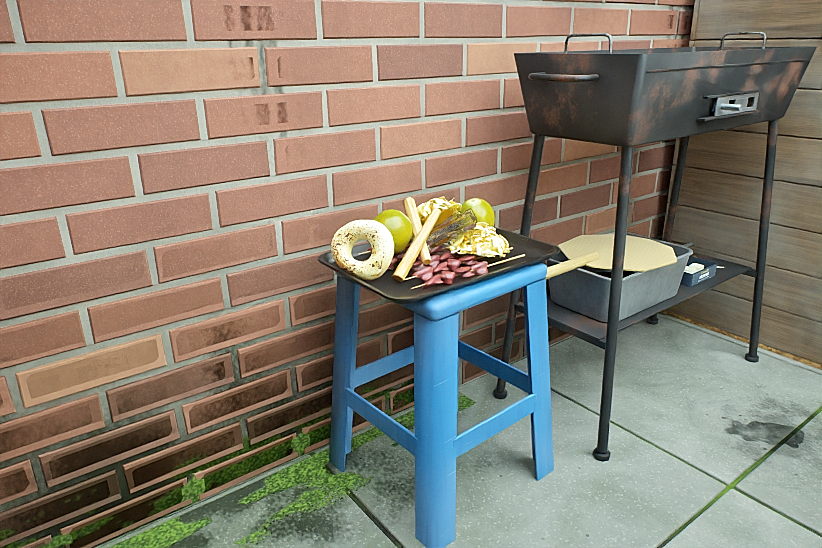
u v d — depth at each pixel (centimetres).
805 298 157.5
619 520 110.1
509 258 109.7
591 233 169.4
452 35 121.7
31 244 86.6
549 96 117.0
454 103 126.8
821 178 148.3
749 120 131.7
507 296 154.8
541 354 112.4
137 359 100.6
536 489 118.0
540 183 150.4
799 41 145.4
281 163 106.7
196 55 93.2
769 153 144.4
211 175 99.7
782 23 147.4
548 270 121.1
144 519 109.6
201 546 106.0
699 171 172.4
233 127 99.7
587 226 167.4
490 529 108.5
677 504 113.6
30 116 82.4
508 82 134.4
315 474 123.1
